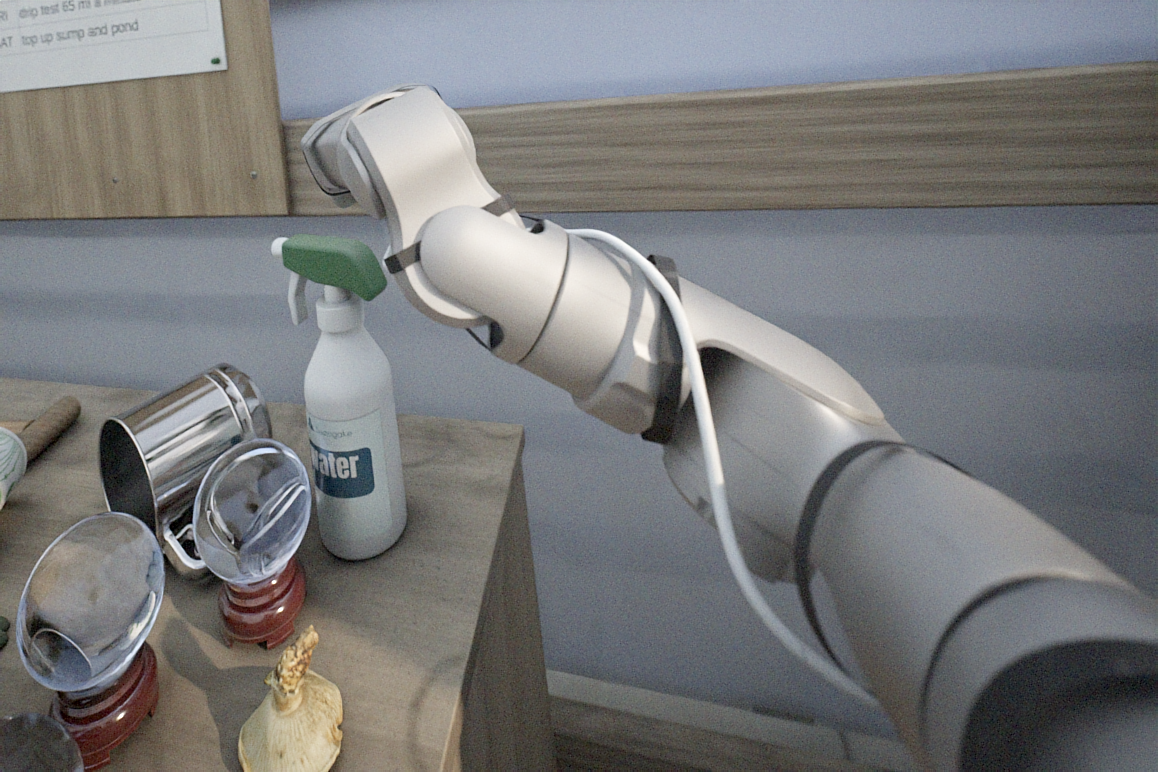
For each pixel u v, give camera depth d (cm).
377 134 26.7
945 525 15.8
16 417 72.0
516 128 66.9
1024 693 11.8
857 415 22.2
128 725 36.1
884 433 22.1
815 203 58.4
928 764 13.9
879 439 21.0
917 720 14.1
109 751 36.0
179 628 43.3
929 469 18.0
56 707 36.5
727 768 62.1
